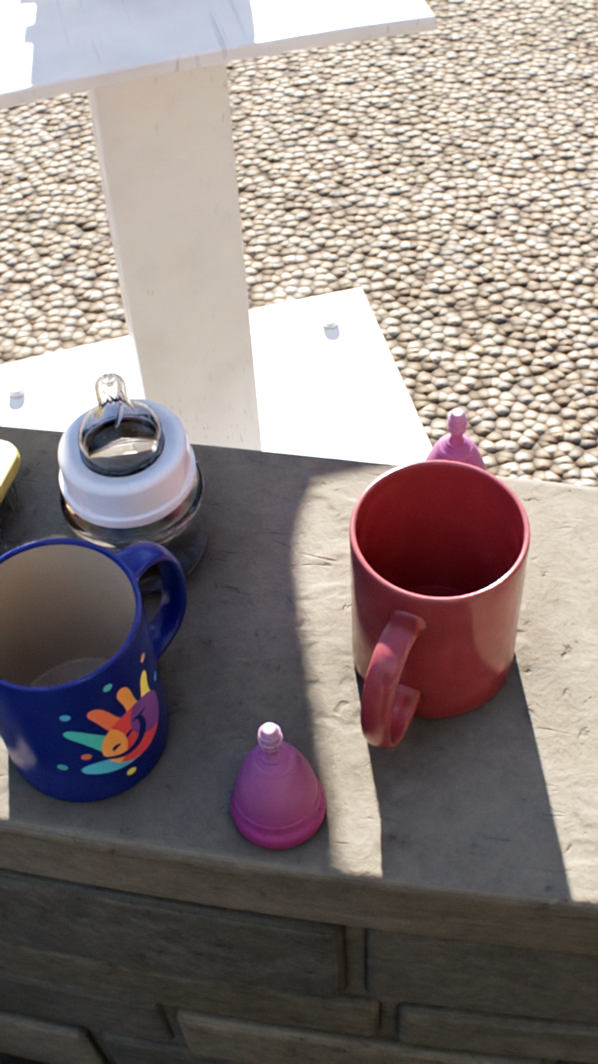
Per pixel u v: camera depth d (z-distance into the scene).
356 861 0.613
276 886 0.626
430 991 0.791
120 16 0.841
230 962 0.793
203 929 0.757
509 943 0.635
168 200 1.032
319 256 1.577
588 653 0.676
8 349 1.507
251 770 0.594
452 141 1.714
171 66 0.807
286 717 0.662
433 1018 0.825
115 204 1.022
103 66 0.801
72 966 0.870
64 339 1.511
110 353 1.475
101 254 1.602
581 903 0.594
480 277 1.542
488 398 1.422
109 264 1.589
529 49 1.859
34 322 1.533
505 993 0.775
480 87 1.795
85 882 0.668
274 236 1.604
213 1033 0.918
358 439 1.378
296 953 0.761
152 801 0.637
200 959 0.798
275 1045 0.915
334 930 0.734
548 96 1.778
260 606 0.704
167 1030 0.961
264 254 1.584
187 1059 0.999
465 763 0.642
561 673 0.670
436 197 1.639
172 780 0.644
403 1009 0.828
